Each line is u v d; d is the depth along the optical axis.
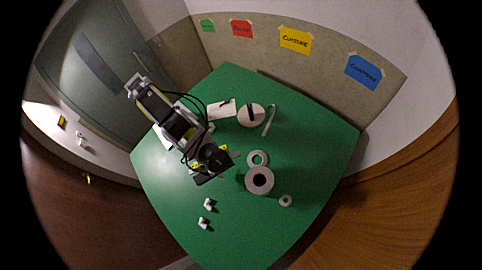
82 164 0.545
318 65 0.687
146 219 0.880
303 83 0.896
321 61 0.648
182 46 1.220
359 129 0.752
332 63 0.601
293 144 0.585
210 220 0.495
